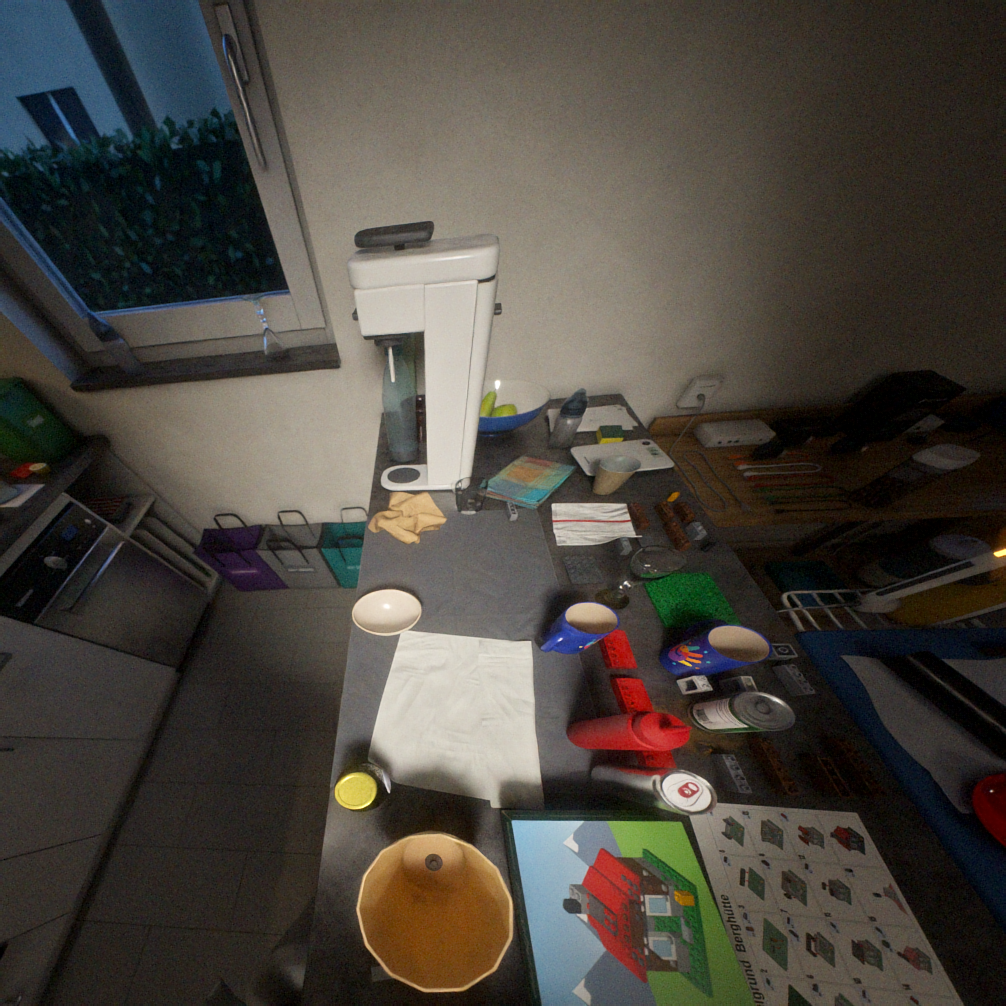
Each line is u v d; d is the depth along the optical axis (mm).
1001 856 378
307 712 1434
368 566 685
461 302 462
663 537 658
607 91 531
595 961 293
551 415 927
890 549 1624
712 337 844
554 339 853
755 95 532
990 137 565
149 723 1343
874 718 466
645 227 668
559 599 599
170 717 1478
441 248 428
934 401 848
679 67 511
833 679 500
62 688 1030
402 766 467
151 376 940
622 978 286
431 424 639
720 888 369
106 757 1164
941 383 841
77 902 1116
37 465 992
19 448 996
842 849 378
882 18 475
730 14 474
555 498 750
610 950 296
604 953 295
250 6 523
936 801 410
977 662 494
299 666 1561
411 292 454
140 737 1300
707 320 810
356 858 415
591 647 543
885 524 1519
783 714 392
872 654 515
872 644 524
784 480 908
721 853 386
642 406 1015
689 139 571
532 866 333
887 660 489
